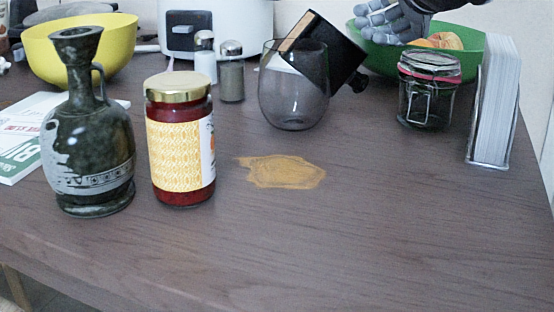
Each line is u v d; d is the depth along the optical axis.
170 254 0.369
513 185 0.473
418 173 0.498
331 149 0.548
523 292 0.321
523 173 0.498
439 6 0.449
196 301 0.326
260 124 0.612
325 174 0.494
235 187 0.468
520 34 0.902
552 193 0.990
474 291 0.327
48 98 0.683
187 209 0.430
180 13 0.799
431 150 0.550
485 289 0.328
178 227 0.404
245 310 0.316
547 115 0.942
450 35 0.792
